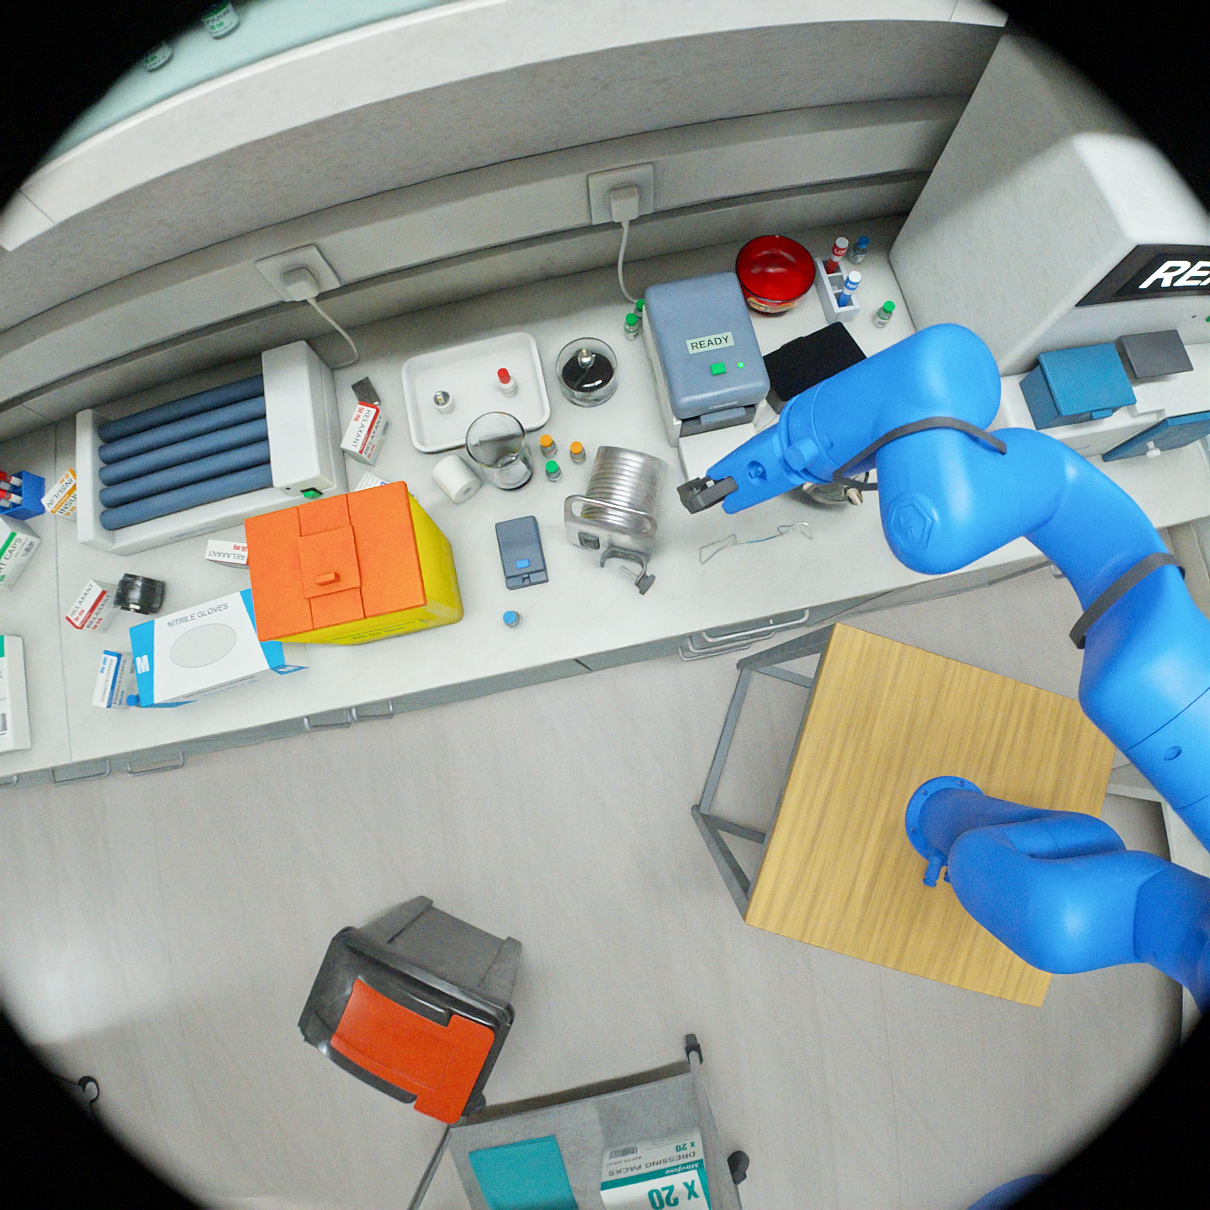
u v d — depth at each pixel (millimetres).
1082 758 848
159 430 878
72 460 974
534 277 958
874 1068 1579
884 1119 1555
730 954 1648
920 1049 1580
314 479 845
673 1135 1375
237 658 836
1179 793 288
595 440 928
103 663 866
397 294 925
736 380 793
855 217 949
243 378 975
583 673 1652
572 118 705
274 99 308
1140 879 444
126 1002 1699
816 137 738
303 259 760
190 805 1779
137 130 294
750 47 643
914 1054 1578
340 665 898
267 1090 1645
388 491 708
